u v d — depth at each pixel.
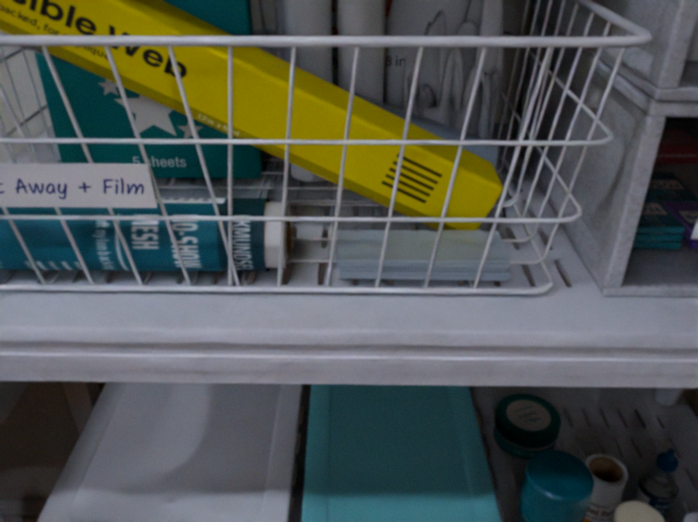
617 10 0.465
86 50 0.445
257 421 0.776
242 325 0.441
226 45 0.358
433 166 0.486
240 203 0.468
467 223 0.510
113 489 0.690
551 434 0.873
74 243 0.447
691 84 0.394
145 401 0.806
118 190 0.413
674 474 0.871
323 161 0.485
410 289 0.466
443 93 0.586
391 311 0.455
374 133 0.473
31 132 0.873
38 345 0.450
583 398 0.999
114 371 0.461
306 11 0.548
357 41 0.355
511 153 0.715
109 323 0.443
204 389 0.825
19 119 0.864
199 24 0.471
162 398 0.811
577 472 0.625
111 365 0.456
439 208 0.504
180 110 0.467
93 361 0.454
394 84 0.646
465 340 0.437
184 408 0.795
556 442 0.921
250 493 0.686
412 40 0.355
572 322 0.444
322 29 0.560
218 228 0.457
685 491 0.847
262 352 0.450
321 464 0.722
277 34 0.633
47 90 0.594
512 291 0.465
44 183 0.411
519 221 0.427
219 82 0.455
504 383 0.460
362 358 0.449
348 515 0.668
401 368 0.453
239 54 0.458
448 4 0.621
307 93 0.460
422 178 0.491
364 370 0.454
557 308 0.458
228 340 0.441
